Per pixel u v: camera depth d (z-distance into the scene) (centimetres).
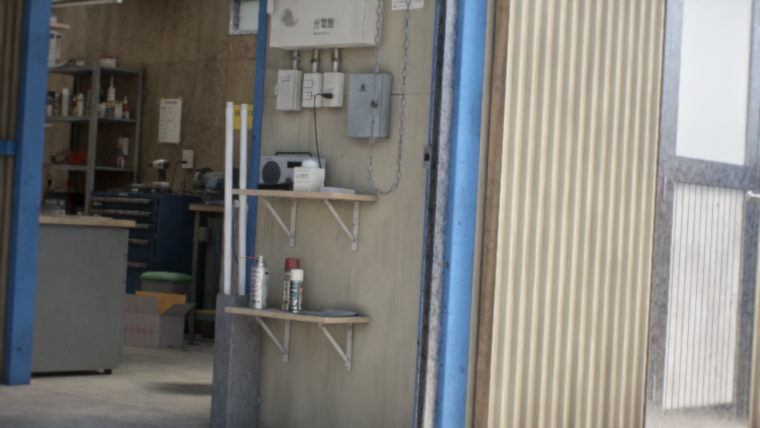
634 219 561.6
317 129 545.5
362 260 529.3
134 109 1055.9
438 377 490.0
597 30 534.2
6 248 662.4
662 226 574.5
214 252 964.9
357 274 530.5
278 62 559.5
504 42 497.8
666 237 577.2
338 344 534.8
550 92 515.7
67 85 1104.8
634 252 561.7
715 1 603.5
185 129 1021.4
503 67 497.6
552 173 515.5
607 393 549.6
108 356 720.3
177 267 981.0
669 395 585.6
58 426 540.1
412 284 514.5
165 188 977.8
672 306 584.9
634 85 556.5
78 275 704.8
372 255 526.4
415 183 515.5
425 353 490.1
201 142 1010.8
